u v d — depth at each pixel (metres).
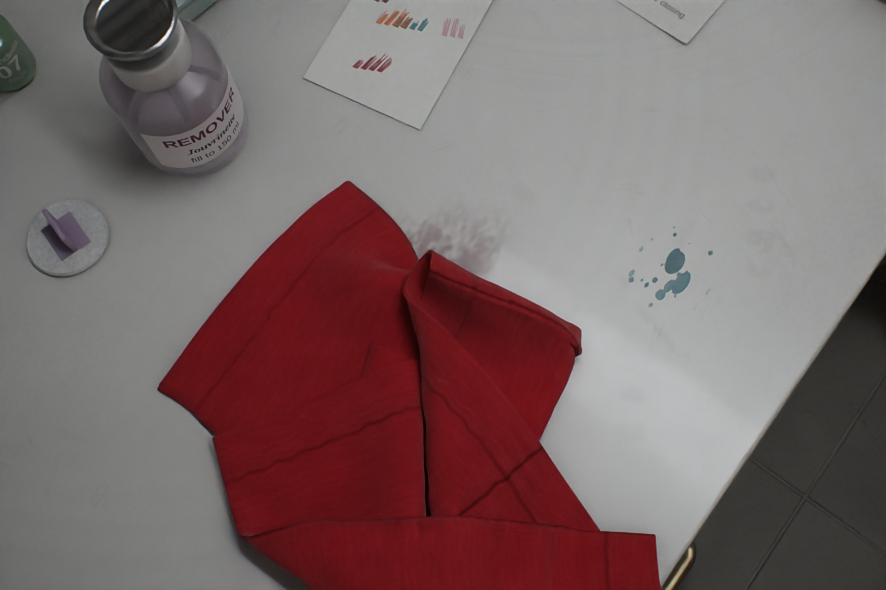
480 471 0.473
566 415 0.500
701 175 0.540
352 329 0.507
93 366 0.511
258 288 0.518
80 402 0.505
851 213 0.532
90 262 0.525
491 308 0.487
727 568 1.208
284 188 0.541
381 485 0.472
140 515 0.487
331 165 0.545
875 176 0.539
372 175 0.543
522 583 0.456
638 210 0.534
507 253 0.528
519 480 0.479
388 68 0.562
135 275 0.526
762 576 1.205
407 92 0.557
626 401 0.502
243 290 0.518
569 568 0.469
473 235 0.531
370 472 0.476
